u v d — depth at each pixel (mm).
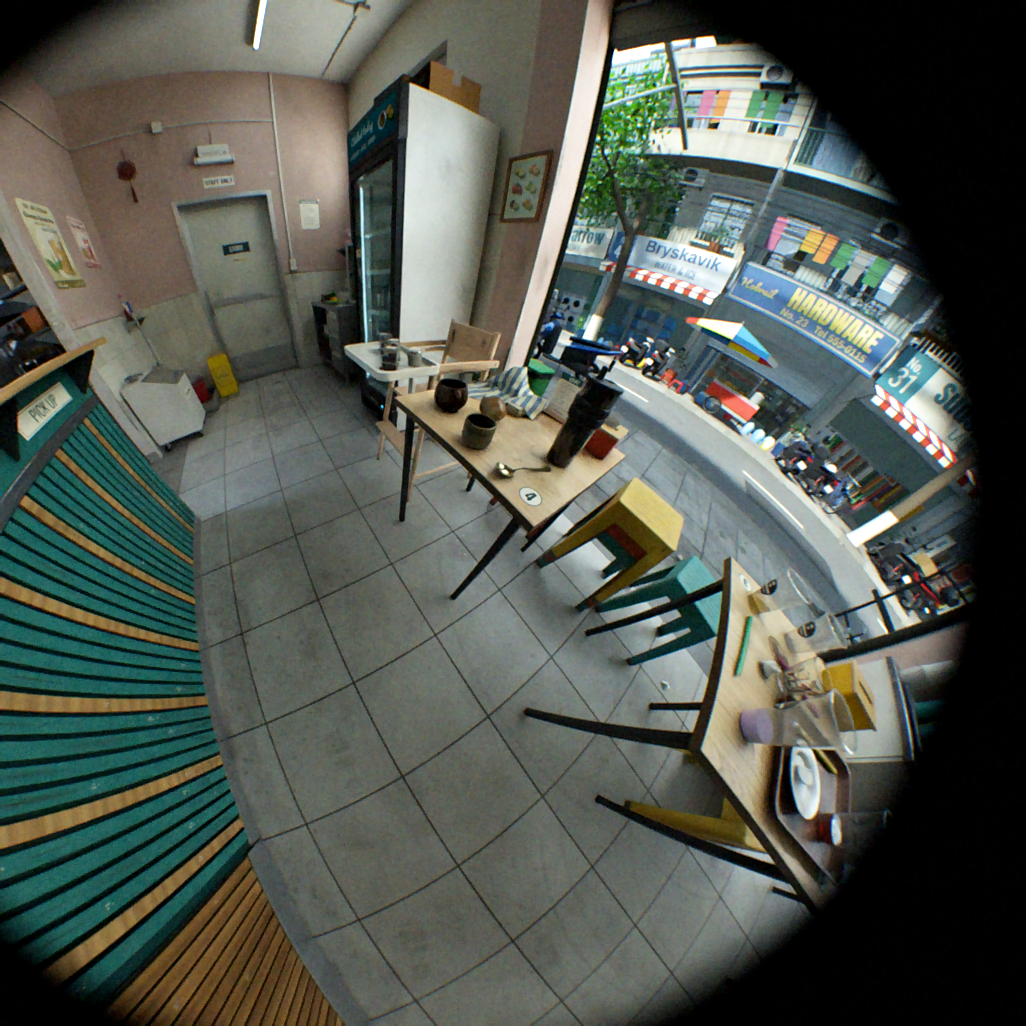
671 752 477
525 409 675
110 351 1084
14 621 181
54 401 366
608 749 558
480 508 1362
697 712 546
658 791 395
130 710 342
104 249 875
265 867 312
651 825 237
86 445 493
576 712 676
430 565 1126
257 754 588
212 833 290
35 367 1508
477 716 709
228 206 1243
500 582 1068
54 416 369
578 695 717
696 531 1255
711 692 196
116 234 857
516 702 731
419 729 687
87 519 448
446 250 912
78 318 742
